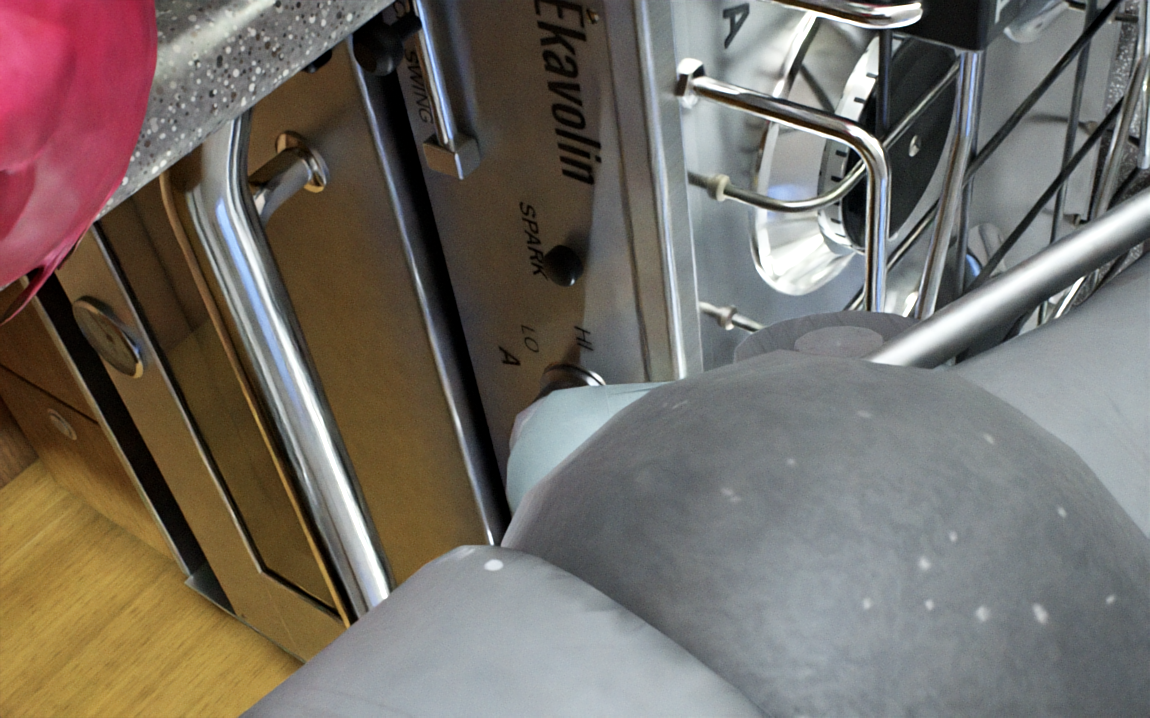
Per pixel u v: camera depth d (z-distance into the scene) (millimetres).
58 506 1478
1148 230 61
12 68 200
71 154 221
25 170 212
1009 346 56
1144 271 59
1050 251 59
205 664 1308
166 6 326
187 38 320
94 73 218
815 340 110
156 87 315
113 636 1347
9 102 200
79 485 1413
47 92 206
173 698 1287
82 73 216
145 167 321
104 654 1334
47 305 1103
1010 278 58
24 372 1265
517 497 109
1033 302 58
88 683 1313
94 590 1391
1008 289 58
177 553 1334
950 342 56
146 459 1253
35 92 203
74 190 228
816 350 108
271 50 337
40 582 1409
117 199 320
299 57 346
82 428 1266
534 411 116
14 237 223
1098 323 55
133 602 1372
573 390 110
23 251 229
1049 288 59
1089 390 51
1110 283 61
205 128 331
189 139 329
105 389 1183
